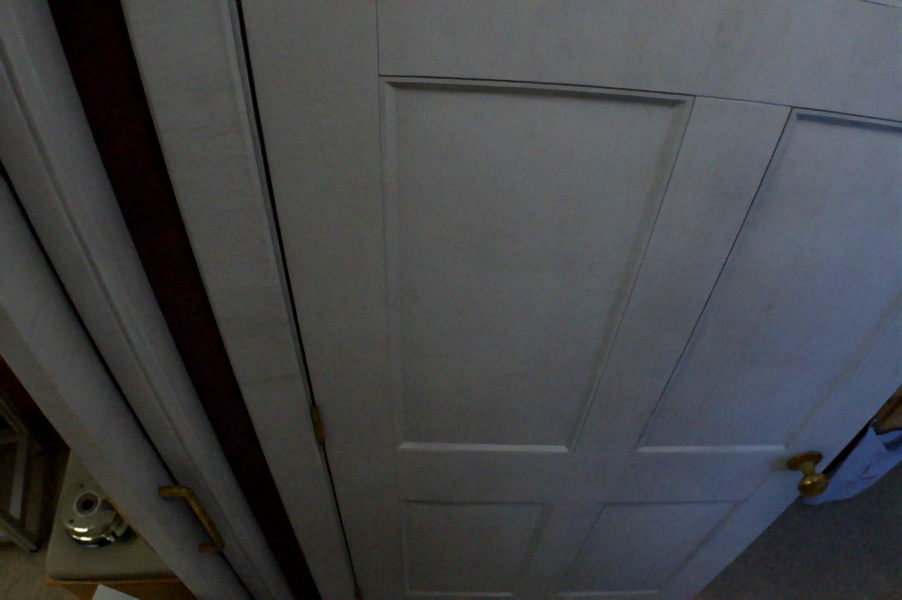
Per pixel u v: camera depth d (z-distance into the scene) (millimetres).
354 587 1479
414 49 513
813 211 630
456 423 928
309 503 1094
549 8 485
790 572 1815
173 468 828
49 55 455
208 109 533
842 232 650
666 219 643
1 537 1635
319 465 1004
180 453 802
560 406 898
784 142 572
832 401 892
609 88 543
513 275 706
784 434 969
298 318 759
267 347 774
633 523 1199
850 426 947
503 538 1246
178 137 545
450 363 823
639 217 649
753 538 1279
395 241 675
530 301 736
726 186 610
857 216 633
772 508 1167
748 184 607
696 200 624
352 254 683
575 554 1313
